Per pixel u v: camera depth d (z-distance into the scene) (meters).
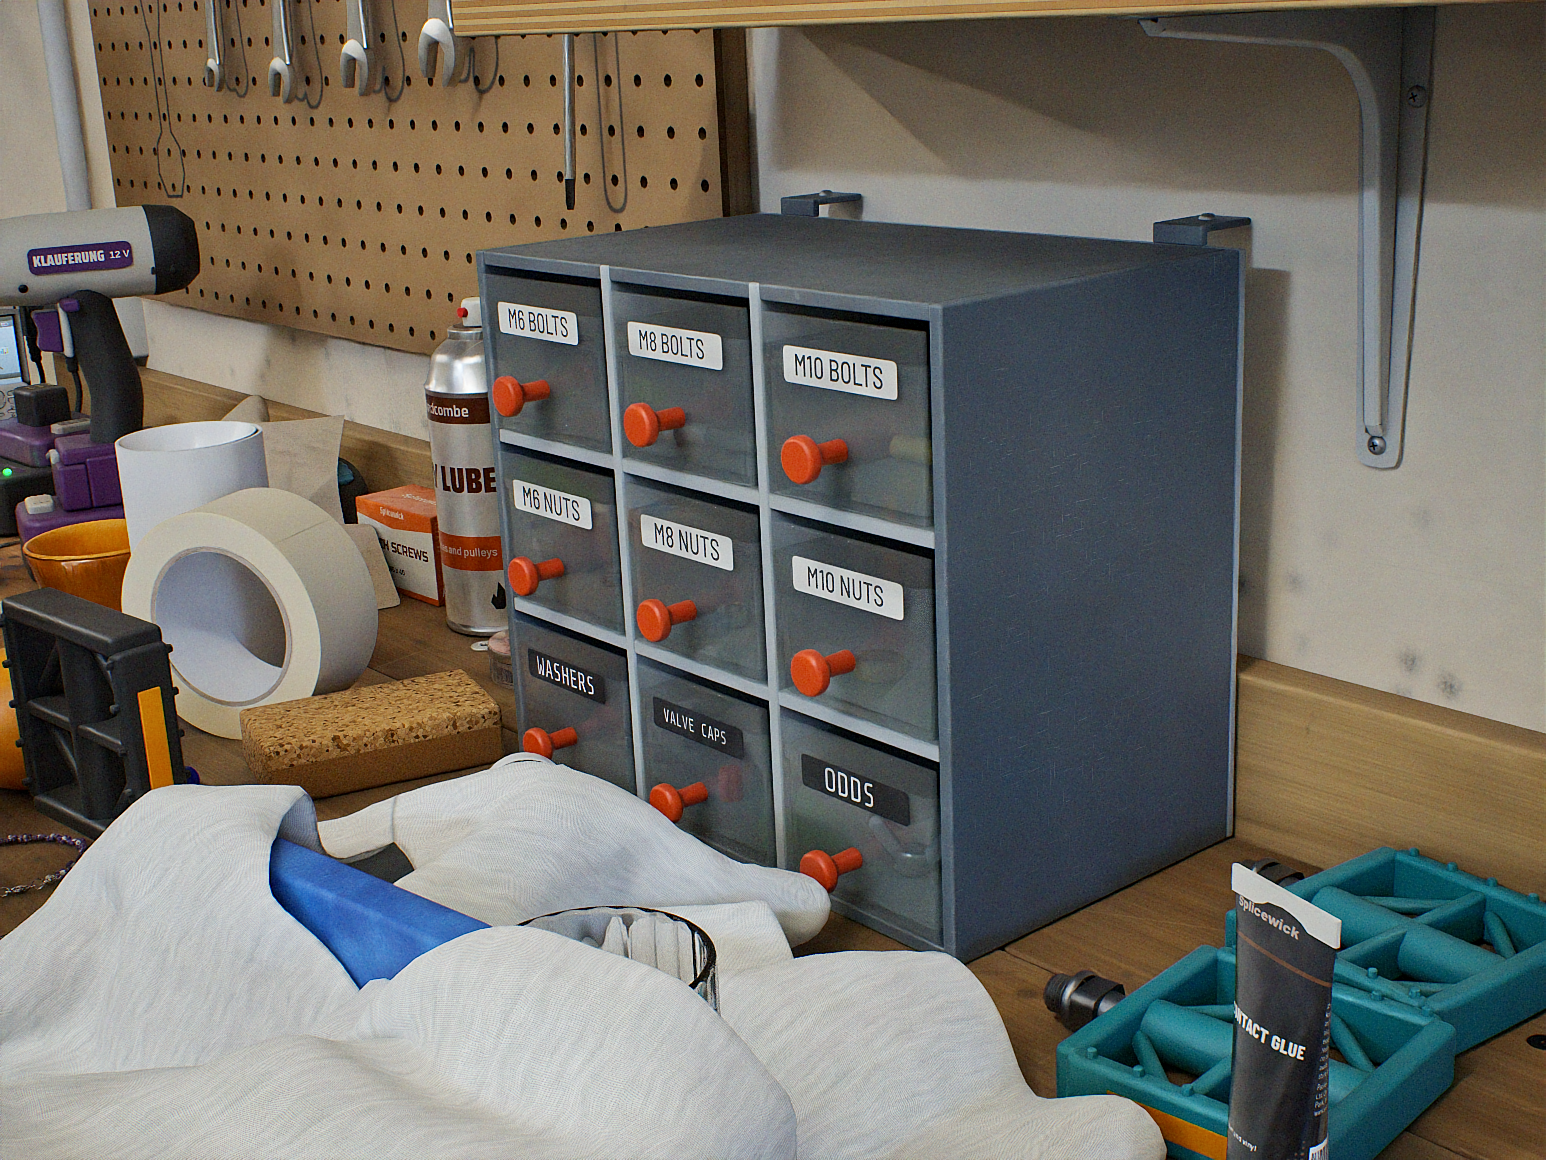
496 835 0.640
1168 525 0.731
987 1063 0.603
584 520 0.815
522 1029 0.469
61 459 1.255
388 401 1.321
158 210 1.245
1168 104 0.777
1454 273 0.698
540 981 0.477
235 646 1.000
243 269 1.387
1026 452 0.671
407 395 1.299
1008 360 0.657
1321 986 0.482
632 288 0.776
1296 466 0.768
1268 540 0.787
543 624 0.893
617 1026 0.467
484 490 1.073
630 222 1.024
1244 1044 0.505
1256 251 0.761
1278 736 0.772
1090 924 0.730
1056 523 0.689
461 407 1.061
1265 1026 0.497
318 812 0.866
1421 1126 0.592
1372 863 0.720
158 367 1.607
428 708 0.905
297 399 1.425
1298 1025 0.489
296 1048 0.463
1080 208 0.823
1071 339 0.675
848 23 0.643
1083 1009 0.640
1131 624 0.728
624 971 0.481
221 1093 0.445
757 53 0.958
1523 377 0.687
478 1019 0.474
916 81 0.880
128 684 0.713
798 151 0.951
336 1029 0.517
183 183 1.432
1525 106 0.665
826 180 0.940
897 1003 0.603
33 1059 0.629
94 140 1.605
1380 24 0.678
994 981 0.690
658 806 0.781
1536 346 0.681
